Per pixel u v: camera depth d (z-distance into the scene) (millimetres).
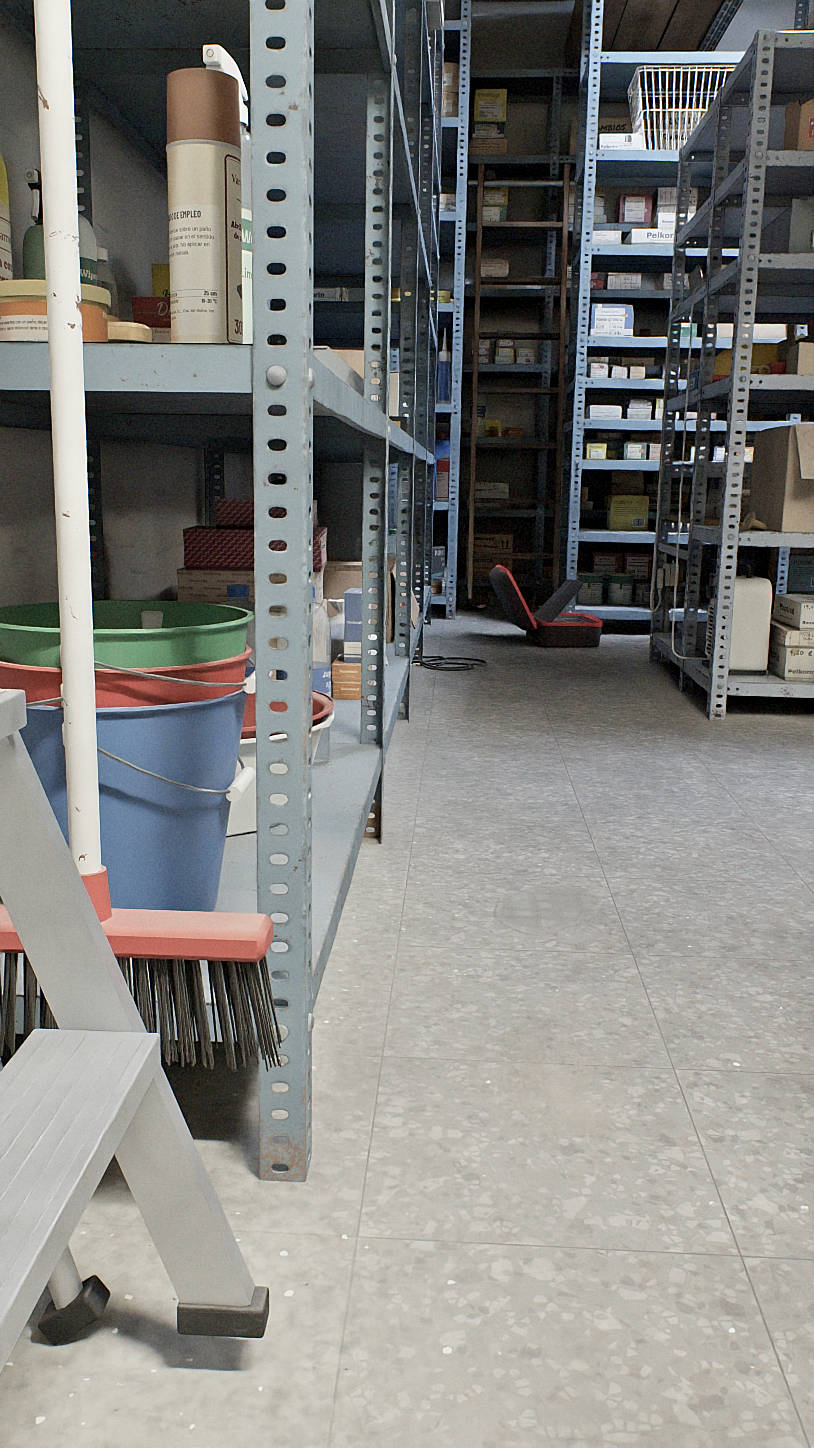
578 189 4712
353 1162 1041
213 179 923
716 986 1418
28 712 1041
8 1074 681
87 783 844
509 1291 879
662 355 4818
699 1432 752
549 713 3073
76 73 1775
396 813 2131
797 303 3549
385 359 1832
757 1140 1087
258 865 956
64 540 808
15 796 707
